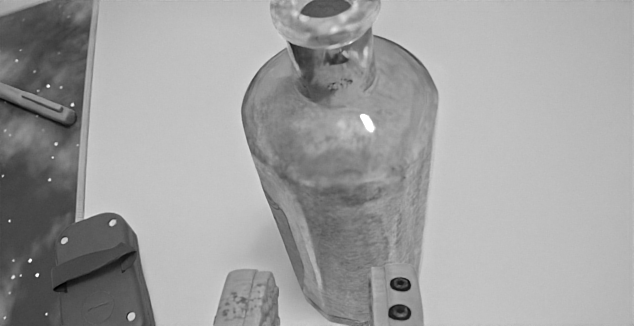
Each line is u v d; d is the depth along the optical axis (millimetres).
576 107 279
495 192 256
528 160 264
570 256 232
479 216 250
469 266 237
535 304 222
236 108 310
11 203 290
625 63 292
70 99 332
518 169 262
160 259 259
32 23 389
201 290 247
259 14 356
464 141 276
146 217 274
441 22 329
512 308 223
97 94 333
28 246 271
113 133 312
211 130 302
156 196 281
